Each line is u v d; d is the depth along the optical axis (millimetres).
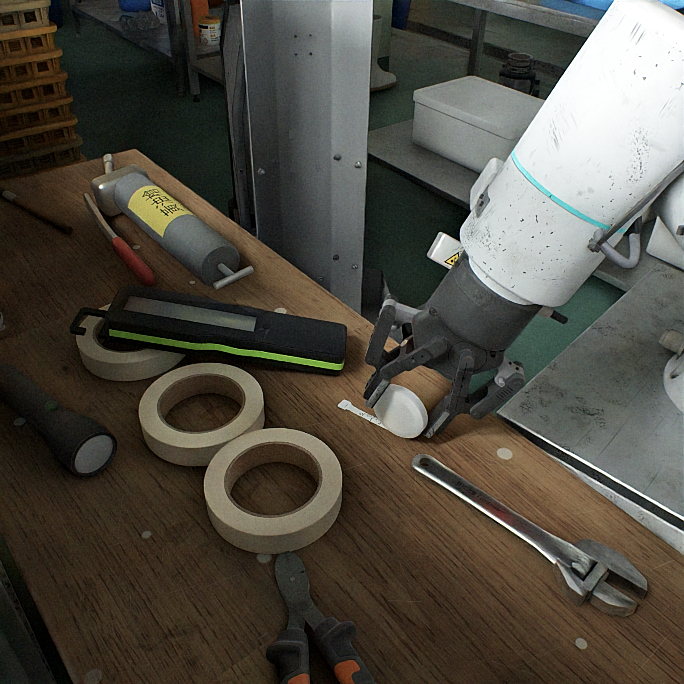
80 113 3451
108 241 906
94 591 508
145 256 878
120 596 505
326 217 1757
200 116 3447
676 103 395
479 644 481
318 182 1692
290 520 531
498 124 2345
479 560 534
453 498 582
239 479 594
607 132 413
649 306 875
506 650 478
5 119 2105
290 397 676
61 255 877
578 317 2150
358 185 1642
